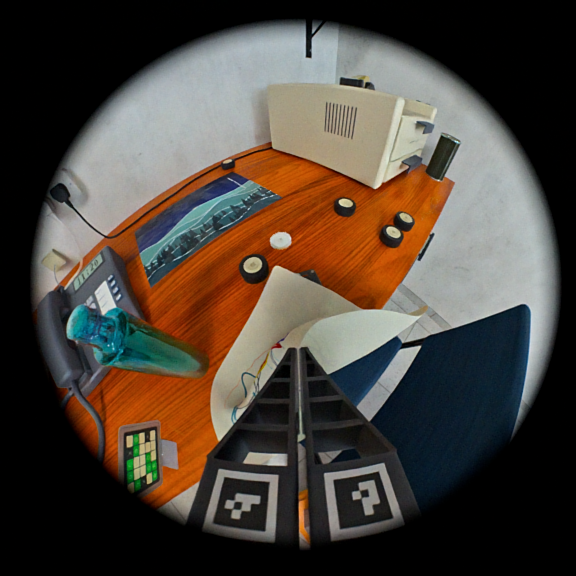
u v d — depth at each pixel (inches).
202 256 10.73
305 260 10.36
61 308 6.21
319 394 2.87
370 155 11.68
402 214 11.48
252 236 11.41
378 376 17.22
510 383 4.06
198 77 9.51
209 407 6.57
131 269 10.50
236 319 8.69
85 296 7.30
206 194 14.41
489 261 19.67
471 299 26.06
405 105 13.15
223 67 10.00
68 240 9.75
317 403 2.30
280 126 15.31
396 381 31.60
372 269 10.00
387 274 9.82
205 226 12.13
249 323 8.36
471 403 5.28
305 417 2.01
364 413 28.97
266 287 8.56
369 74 14.70
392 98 7.18
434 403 7.53
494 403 4.16
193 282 9.79
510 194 12.28
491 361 5.83
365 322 5.16
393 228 10.69
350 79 9.64
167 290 9.56
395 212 12.69
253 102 15.26
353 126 10.68
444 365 9.32
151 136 10.94
